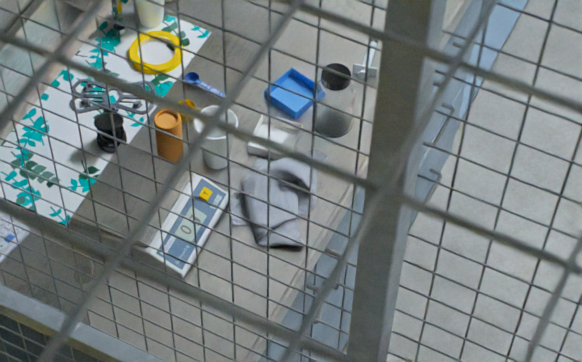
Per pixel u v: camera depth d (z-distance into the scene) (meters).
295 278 2.238
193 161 2.396
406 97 1.078
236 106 2.478
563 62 3.762
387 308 1.366
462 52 0.519
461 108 3.502
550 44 3.805
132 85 0.512
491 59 3.610
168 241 2.235
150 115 2.463
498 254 3.358
